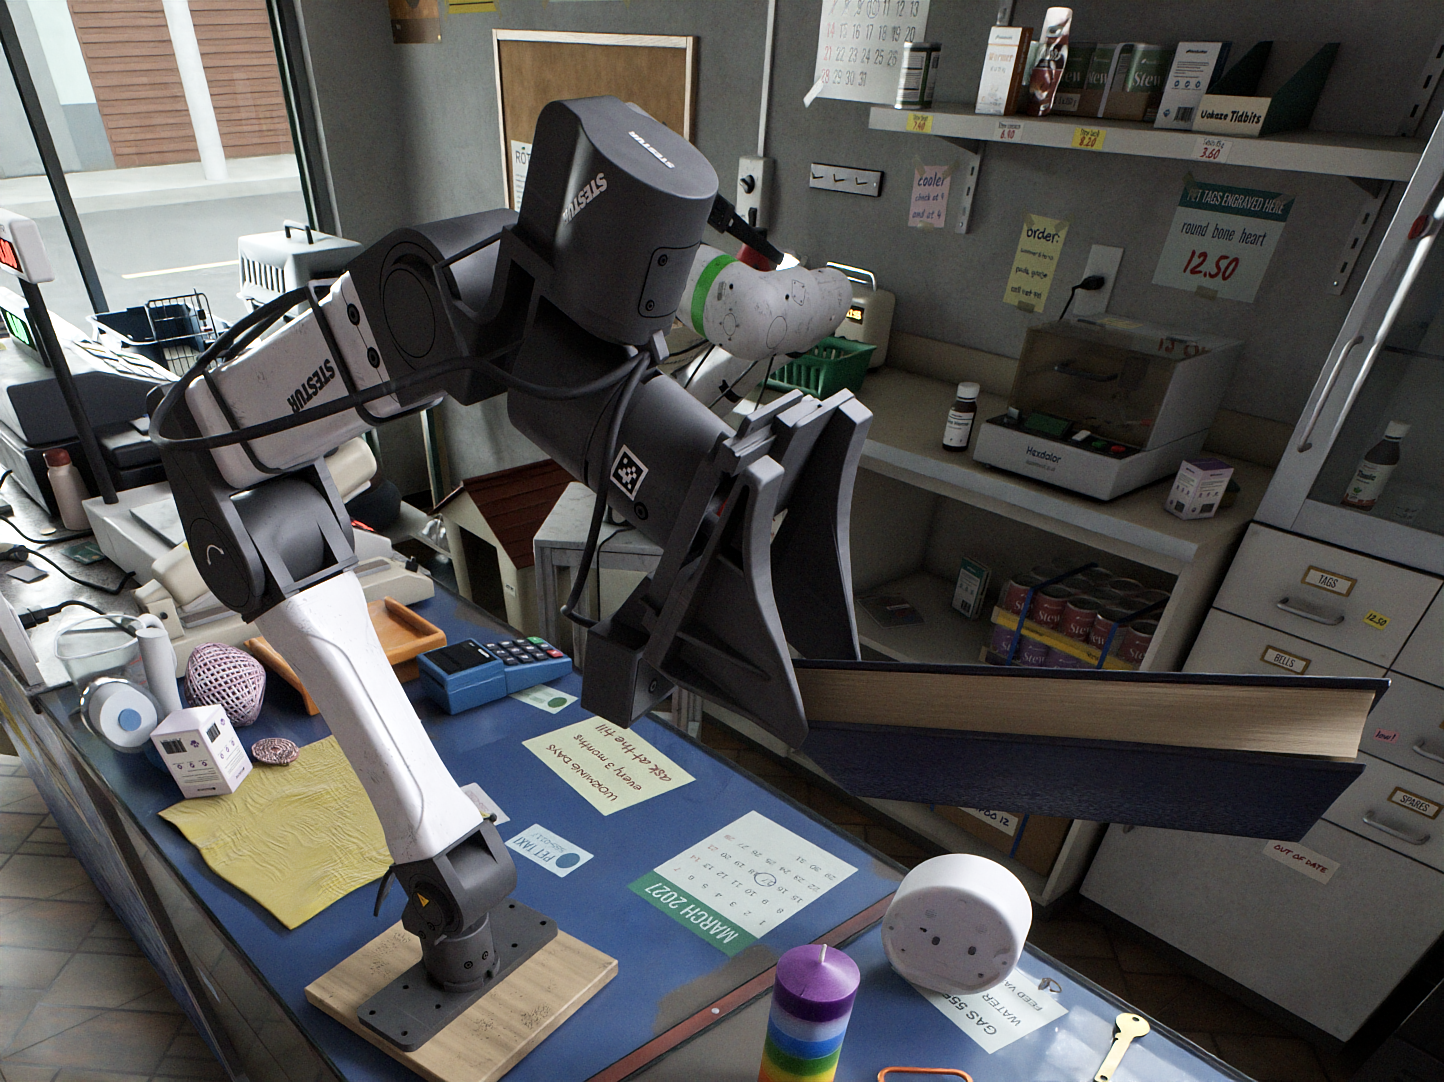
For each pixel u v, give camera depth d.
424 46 3.036
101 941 2.283
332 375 0.483
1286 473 1.558
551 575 2.127
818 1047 0.684
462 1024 0.809
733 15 2.237
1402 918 1.742
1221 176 1.706
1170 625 1.727
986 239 2.050
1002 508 1.854
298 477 0.623
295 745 1.121
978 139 1.956
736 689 0.449
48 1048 2.054
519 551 2.885
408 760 0.683
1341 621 1.592
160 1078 1.996
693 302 1.695
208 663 1.103
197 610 1.274
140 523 1.380
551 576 2.129
